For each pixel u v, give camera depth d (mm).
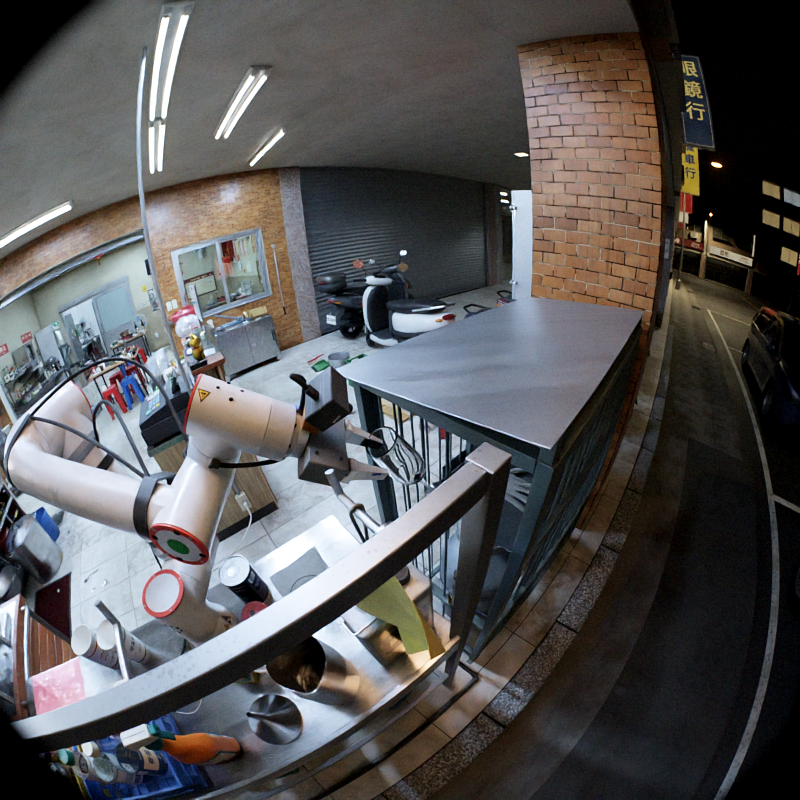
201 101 1115
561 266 1179
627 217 858
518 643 1128
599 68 548
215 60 737
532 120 896
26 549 863
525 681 947
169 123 1196
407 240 5899
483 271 7998
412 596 417
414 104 2017
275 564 697
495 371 597
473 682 975
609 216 912
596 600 1230
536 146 960
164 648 425
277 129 2117
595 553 1484
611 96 604
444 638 524
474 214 6974
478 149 3639
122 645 102
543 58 661
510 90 1610
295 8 528
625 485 1885
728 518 1510
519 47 681
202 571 496
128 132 991
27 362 2610
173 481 309
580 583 1344
